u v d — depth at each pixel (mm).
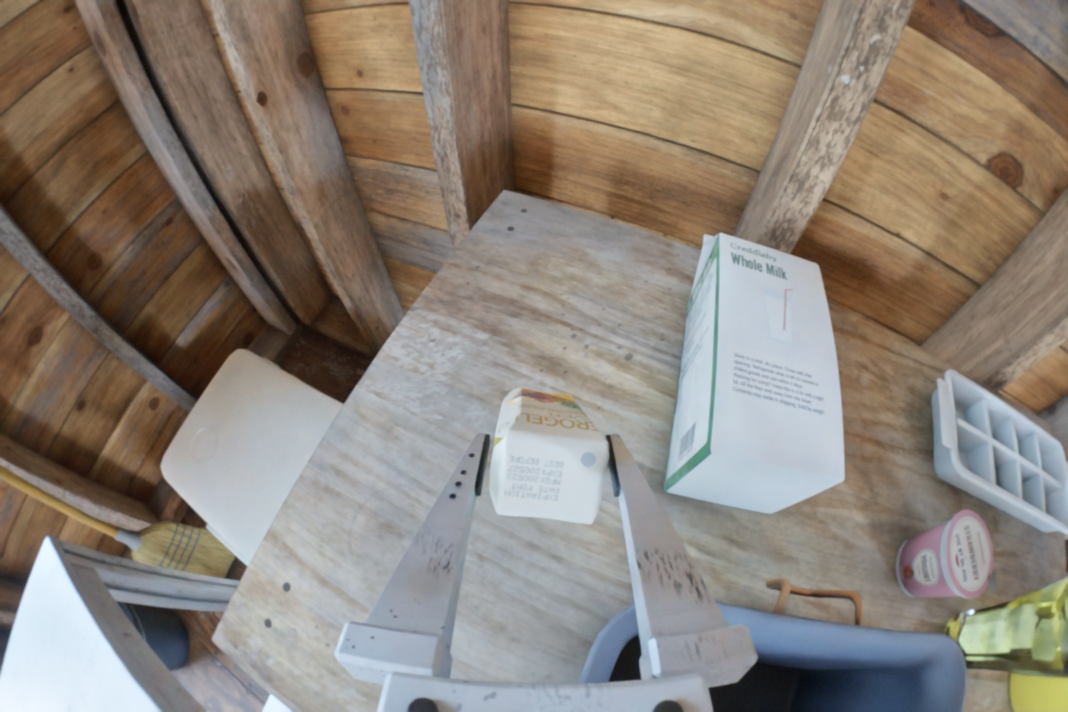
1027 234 288
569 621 244
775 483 225
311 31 522
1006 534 238
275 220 996
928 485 281
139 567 308
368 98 616
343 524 275
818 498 285
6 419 432
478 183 546
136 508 822
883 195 394
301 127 618
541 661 229
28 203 401
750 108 406
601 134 527
